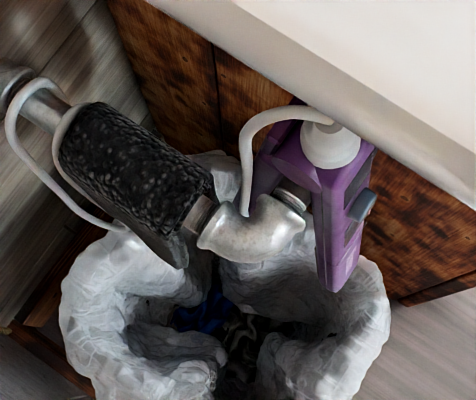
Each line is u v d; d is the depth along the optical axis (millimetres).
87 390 909
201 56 596
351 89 120
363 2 118
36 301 930
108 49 695
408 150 126
